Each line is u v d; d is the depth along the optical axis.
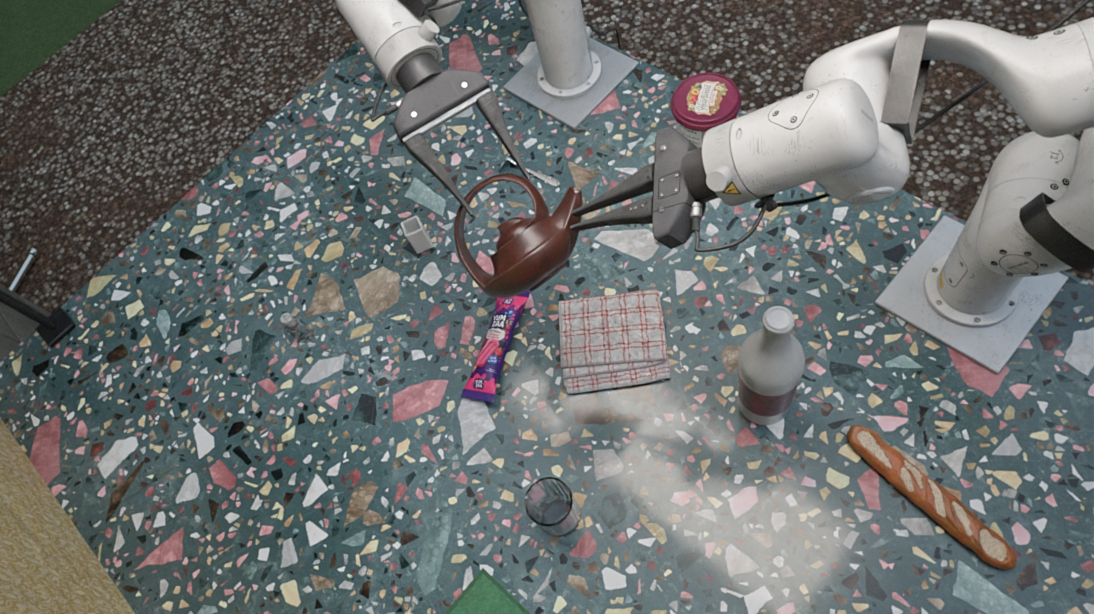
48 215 2.815
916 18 2.404
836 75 0.671
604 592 1.043
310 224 1.446
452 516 1.134
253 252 1.443
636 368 1.168
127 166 2.846
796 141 0.622
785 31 2.489
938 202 2.106
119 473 1.286
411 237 1.319
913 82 0.644
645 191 0.775
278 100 2.838
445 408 1.216
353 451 1.215
